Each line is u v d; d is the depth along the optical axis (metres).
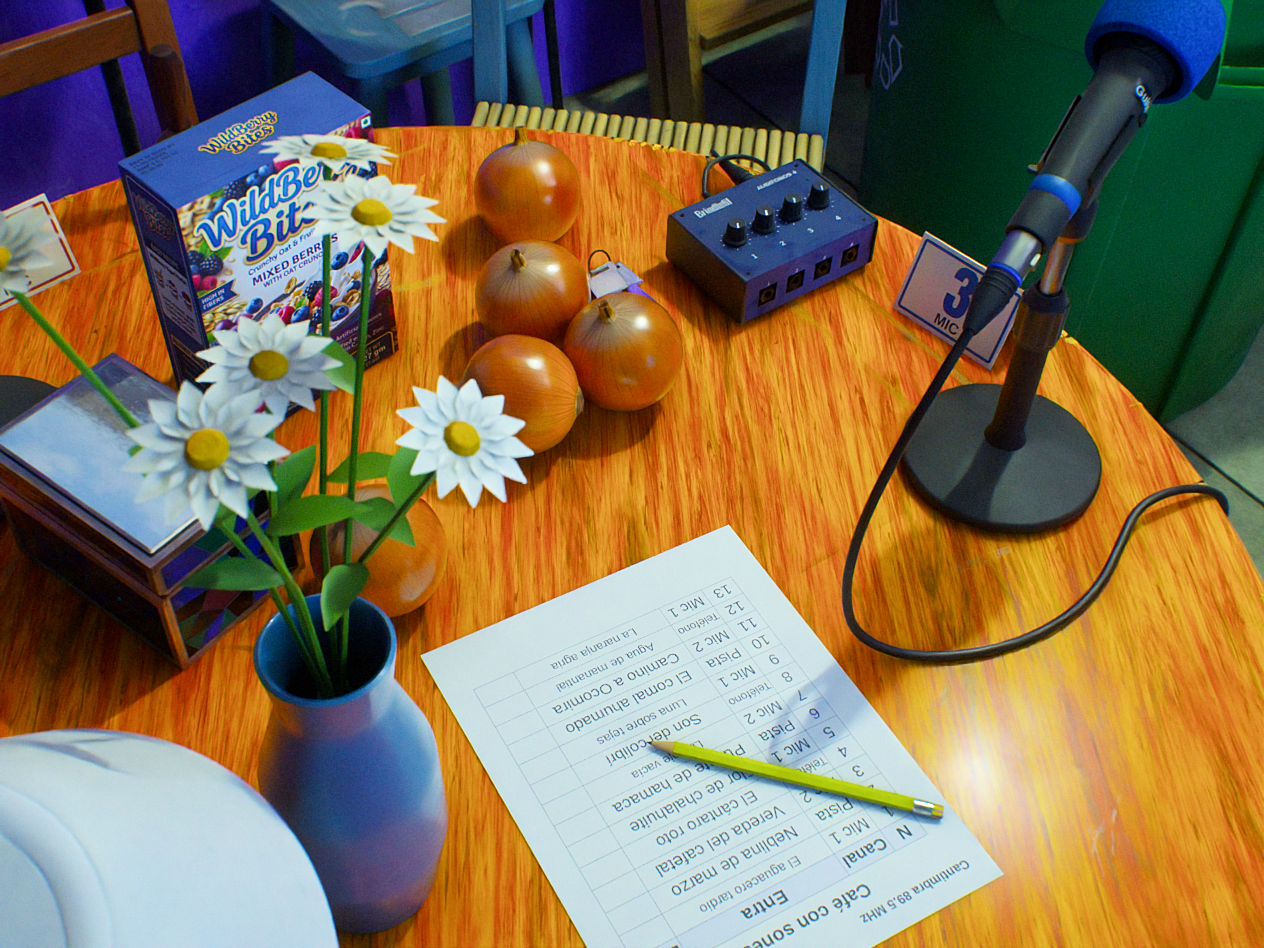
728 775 0.878
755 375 1.097
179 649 0.903
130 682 0.911
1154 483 1.036
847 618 0.909
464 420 0.546
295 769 0.708
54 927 0.425
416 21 1.935
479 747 0.886
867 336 1.126
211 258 0.926
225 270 0.940
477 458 0.541
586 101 2.607
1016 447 1.017
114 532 0.862
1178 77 0.854
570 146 1.271
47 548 0.938
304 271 0.989
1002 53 1.742
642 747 0.889
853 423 1.067
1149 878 0.843
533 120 1.802
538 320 1.052
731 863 0.841
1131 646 0.946
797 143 1.788
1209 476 2.067
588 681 0.918
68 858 0.431
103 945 0.422
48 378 1.077
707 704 0.909
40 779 0.446
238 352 0.559
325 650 0.724
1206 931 0.823
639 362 1.014
